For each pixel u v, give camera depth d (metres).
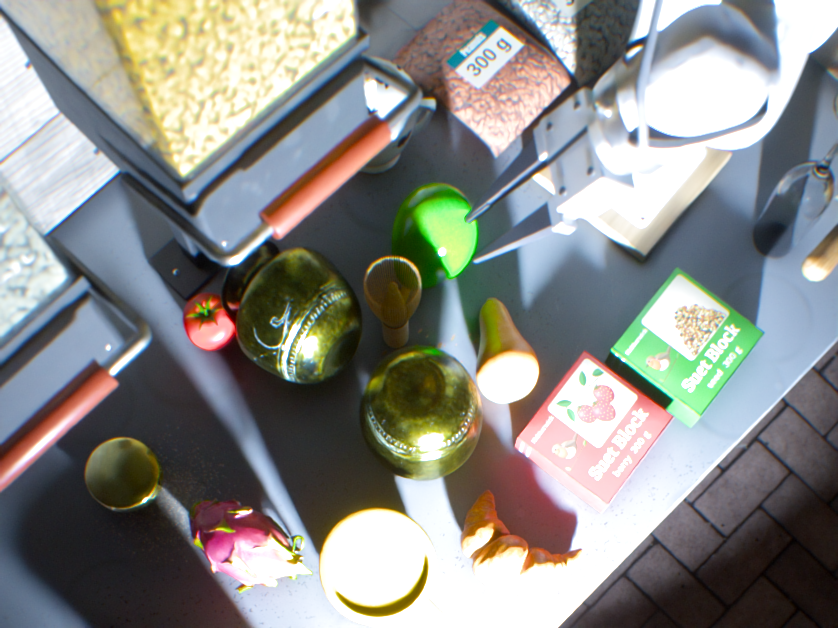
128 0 0.426
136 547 0.900
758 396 0.949
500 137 0.959
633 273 0.962
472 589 0.909
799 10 0.563
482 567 0.868
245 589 0.871
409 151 0.971
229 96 0.533
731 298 0.963
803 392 1.847
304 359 0.836
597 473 0.894
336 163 0.583
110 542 0.900
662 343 0.915
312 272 0.819
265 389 0.928
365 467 0.922
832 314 0.966
